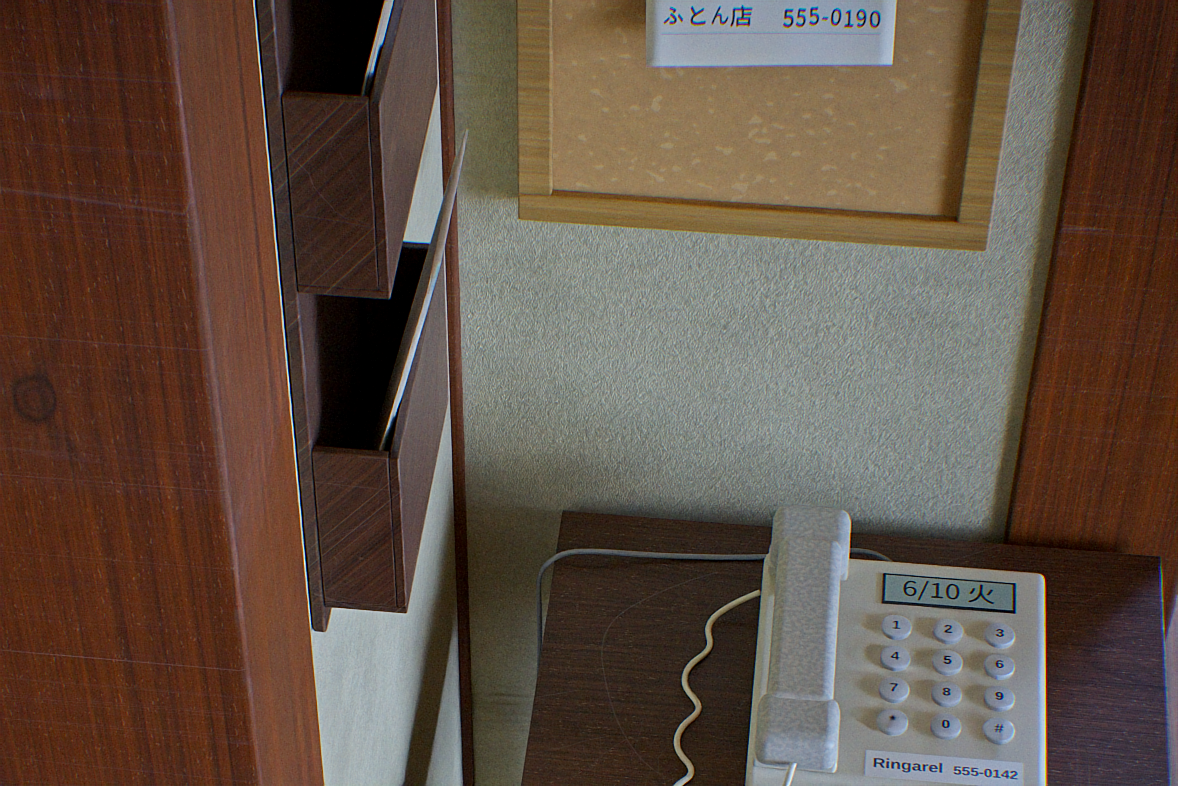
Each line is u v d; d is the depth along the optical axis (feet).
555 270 6.311
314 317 4.460
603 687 6.384
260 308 3.998
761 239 6.179
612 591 6.578
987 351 6.338
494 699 7.403
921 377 6.417
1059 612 6.522
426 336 4.746
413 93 4.348
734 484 6.732
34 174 3.497
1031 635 6.317
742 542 6.678
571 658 6.442
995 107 5.773
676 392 6.537
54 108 3.418
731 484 6.733
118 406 3.773
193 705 4.210
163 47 3.332
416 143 4.428
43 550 3.998
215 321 3.692
